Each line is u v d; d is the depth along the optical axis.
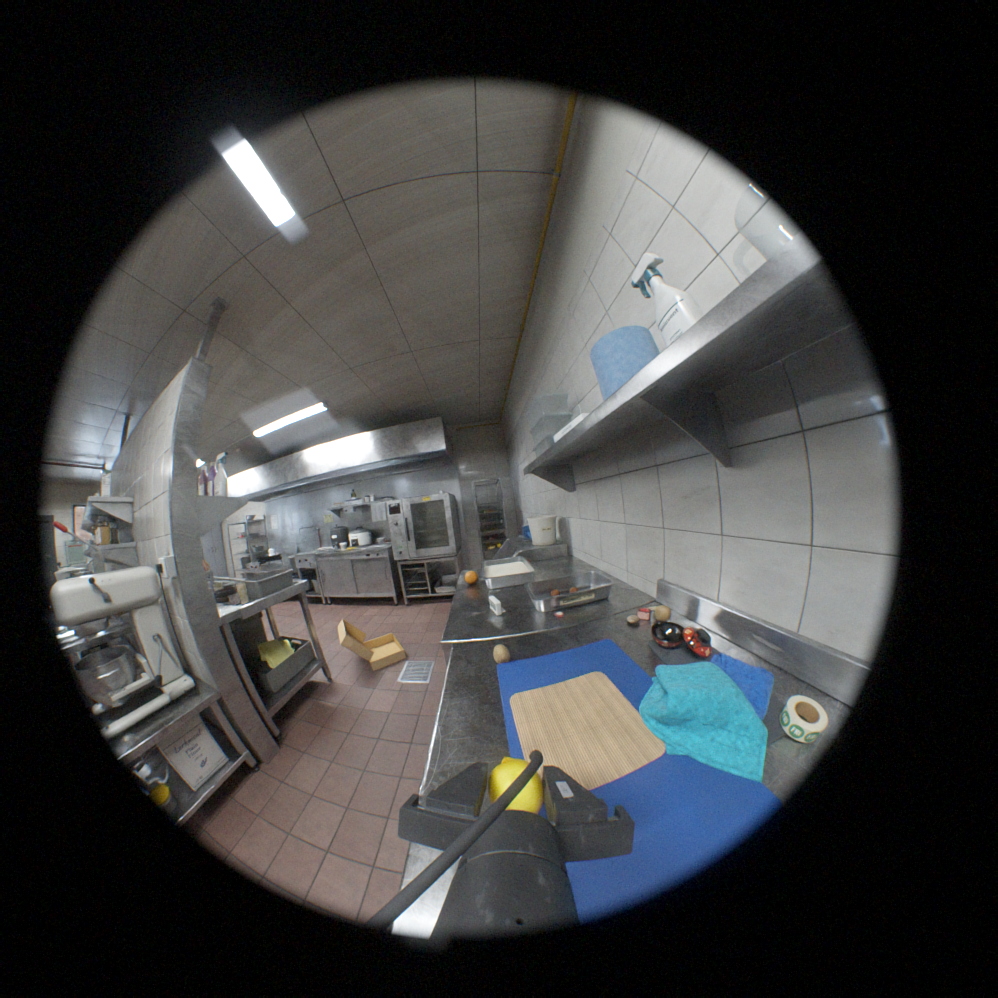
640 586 0.638
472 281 0.941
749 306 0.066
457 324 1.312
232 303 0.557
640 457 0.591
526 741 0.218
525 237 0.644
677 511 0.461
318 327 1.026
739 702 0.107
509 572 1.053
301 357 1.235
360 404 2.221
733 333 0.122
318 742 0.681
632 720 0.197
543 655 0.445
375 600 2.979
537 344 1.231
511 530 3.362
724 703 0.119
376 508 3.091
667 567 0.506
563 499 1.349
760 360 0.142
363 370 1.643
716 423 0.280
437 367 1.831
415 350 1.539
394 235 0.578
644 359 0.339
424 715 0.976
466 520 3.395
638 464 0.607
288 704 0.904
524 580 0.934
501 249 0.724
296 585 1.165
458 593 0.946
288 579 1.156
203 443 1.726
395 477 3.450
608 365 0.405
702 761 0.087
